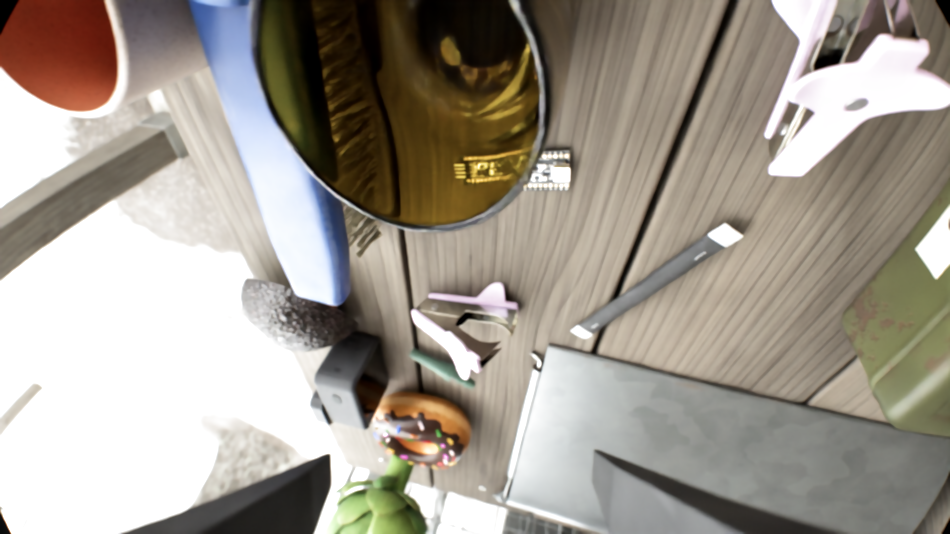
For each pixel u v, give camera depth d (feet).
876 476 0.884
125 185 3.618
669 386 0.893
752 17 0.453
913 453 0.841
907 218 0.553
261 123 0.464
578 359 0.916
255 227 0.902
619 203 0.645
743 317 0.739
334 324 0.885
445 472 1.639
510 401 1.141
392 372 1.195
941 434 0.543
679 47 0.489
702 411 0.903
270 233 0.601
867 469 0.882
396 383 1.235
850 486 0.910
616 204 0.647
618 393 0.931
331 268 0.623
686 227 0.645
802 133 0.430
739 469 0.955
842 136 0.416
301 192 0.525
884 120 0.485
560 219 0.692
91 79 0.489
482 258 0.797
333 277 0.638
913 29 0.310
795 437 0.885
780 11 0.436
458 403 1.225
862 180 0.537
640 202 0.635
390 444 1.252
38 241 3.031
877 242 0.587
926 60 0.431
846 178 0.540
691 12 0.464
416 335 1.074
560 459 1.062
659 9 0.469
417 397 1.185
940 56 0.422
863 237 0.587
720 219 0.622
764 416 0.876
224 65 0.426
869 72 0.337
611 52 0.509
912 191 0.528
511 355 0.993
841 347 0.730
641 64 0.510
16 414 12.082
